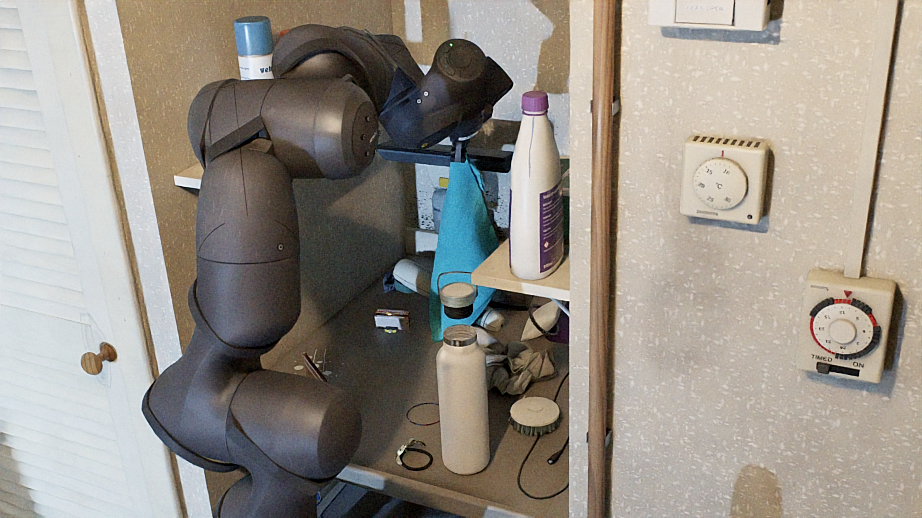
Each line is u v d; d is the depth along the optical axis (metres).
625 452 1.297
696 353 1.192
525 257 1.286
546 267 1.297
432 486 1.498
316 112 1.057
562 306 1.367
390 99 1.447
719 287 1.144
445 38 2.015
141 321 1.599
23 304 1.739
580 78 1.116
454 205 1.792
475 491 1.483
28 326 1.750
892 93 0.978
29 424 1.881
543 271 1.296
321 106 1.057
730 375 1.183
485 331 1.774
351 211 2.020
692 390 1.215
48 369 1.797
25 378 1.838
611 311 1.221
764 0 0.958
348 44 1.165
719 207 1.067
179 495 1.767
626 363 1.241
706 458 1.246
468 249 1.807
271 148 1.066
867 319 1.040
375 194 2.097
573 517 1.381
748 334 1.152
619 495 1.330
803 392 1.150
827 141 1.024
